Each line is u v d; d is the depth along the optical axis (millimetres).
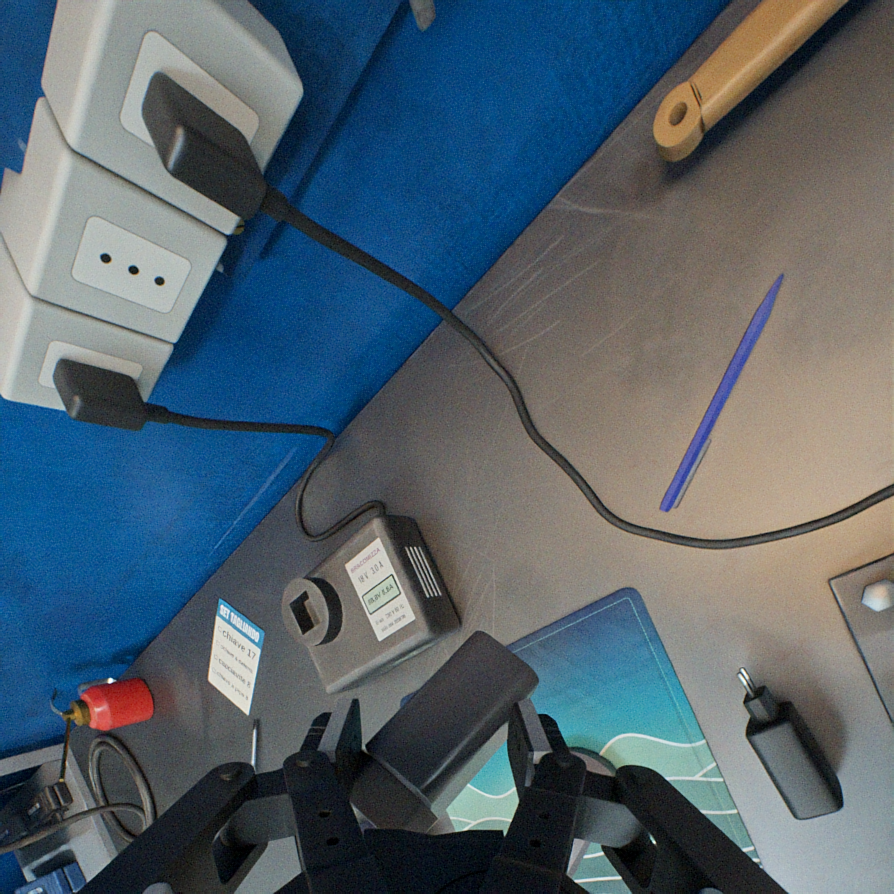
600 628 417
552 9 274
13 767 1158
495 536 452
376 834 110
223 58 205
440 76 281
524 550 440
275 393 457
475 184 350
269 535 620
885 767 336
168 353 320
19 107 212
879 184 274
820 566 329
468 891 94
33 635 696
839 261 289
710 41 296
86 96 199
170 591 747
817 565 329
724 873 97
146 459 467
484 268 423
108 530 544
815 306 300
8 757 1233
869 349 291
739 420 333
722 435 340
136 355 312
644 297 346
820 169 285
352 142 293
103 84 197
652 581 388
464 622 493
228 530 651
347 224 338
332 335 422
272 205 241
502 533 447
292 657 653
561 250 367
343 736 147
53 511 479
